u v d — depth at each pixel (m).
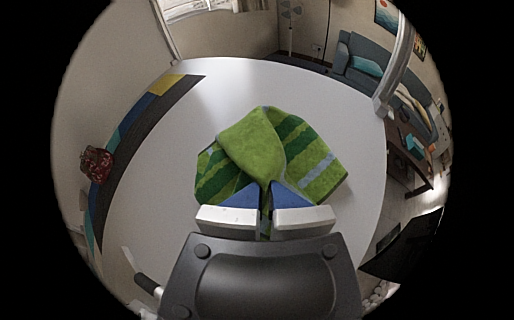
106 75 0.170
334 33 1.033
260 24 1.138
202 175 0.131
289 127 0.135
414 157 0.315
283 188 0.079
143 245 0.102
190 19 0.530
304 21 1.135
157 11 0.167
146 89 0.361
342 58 0.814
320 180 0.117
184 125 0.200
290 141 0.135
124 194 0.148
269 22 1.231
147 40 0.247
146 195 0.144
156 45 0.298
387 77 0.105
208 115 0.202
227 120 0.190
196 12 0.547
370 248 0.444
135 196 0.144
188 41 0.663
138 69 0.294
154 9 0.149
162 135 0.199
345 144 0.144
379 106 0.143
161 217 0.126
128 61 0.232
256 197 0.070
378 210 0.091
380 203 0.094
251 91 0.218
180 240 0.111
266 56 1.537
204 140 0.177
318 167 0.122
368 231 0.083
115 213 0.127
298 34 1.404
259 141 0.102
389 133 0.444
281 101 0.195
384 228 0.478
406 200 0.480
